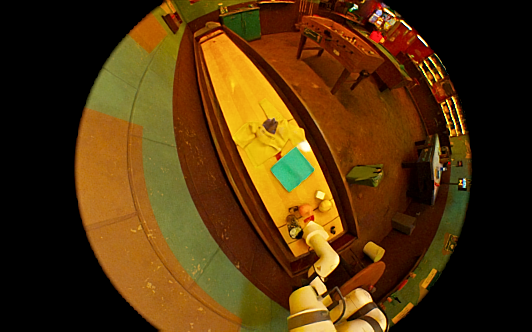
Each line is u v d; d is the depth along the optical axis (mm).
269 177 532
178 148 268
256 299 185
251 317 108
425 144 819
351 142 1317
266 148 530
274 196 528
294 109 619
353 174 1156
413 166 981
